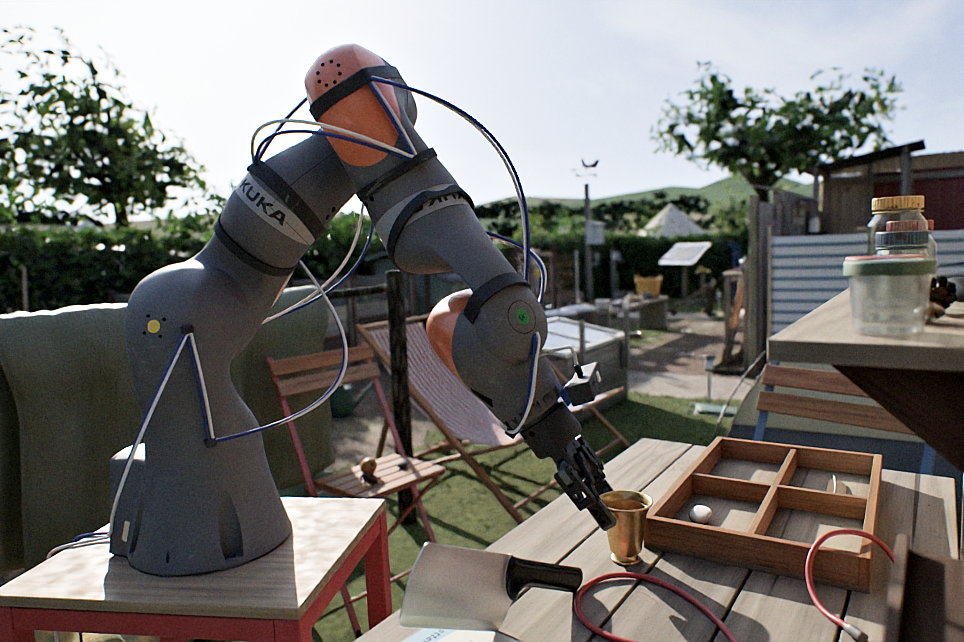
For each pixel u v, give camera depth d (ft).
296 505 3.968
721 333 28.022
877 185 26.529
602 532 3.303
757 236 18.413
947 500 3.518
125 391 6.369
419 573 2.189
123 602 2.930
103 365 6.195
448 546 2.264
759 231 18.318
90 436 6.179
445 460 10.317
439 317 2.962
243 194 3.132
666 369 20.713
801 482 3.788
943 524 3.234
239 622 2.861
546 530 3.351
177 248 20.680
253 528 3.306
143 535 3.231
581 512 3.557
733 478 3.593
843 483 3.711
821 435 9.151
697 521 3.253
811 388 5.750
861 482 3.750
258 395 7.759
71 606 2.972
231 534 3.275
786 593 2.671
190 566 3.137
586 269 42.363
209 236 23.988
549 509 3.615
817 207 24.673
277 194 3.080
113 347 6.267
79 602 2.964
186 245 21.347
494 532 9.391
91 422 6.201
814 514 3.348
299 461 7.323
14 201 18.384
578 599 2.649
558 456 2.911
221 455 3.250
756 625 2.460
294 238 3.200
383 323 11.449
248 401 7.639
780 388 9.527
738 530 3.202
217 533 3.198
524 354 2.792
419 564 2.186
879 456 3.808
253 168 3.126
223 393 3.225
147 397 3.130
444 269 2.945
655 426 14.411
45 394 5.787
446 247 2.872
